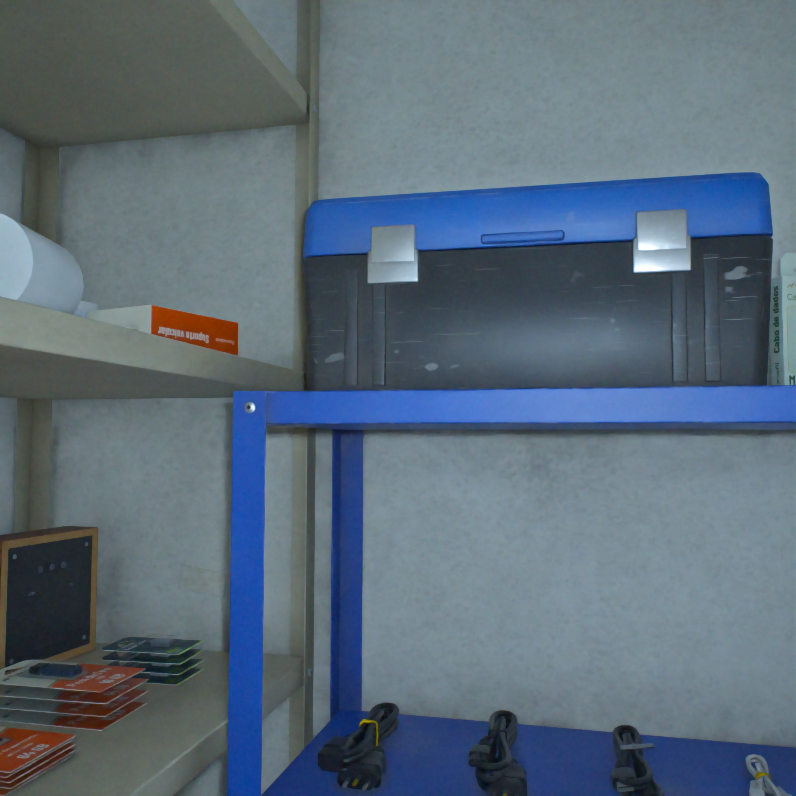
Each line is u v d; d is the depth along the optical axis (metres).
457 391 0.629
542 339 0.661
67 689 0.707
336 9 0.992
